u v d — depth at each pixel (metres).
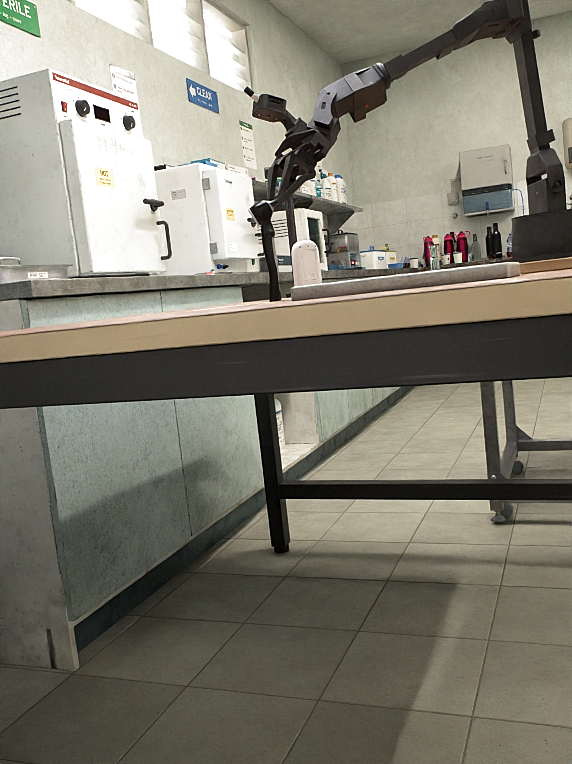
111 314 1.896
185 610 1.980
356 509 2.708
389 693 1.471
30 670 1.738
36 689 1.645
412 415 4.469
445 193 6.146
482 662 1.550
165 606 2.022
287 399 3.404
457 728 1.334
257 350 0.642
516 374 0.564
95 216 2.029
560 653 1.551
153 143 3.344
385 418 4.469
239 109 4.262
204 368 0.664
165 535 2.075
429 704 1.418
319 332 0.608
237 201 2.796
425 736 1.321
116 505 1.867
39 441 1.647
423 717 1.379
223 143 4.034
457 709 1.391
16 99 2.006
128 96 3.167
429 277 0.872
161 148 3.408
